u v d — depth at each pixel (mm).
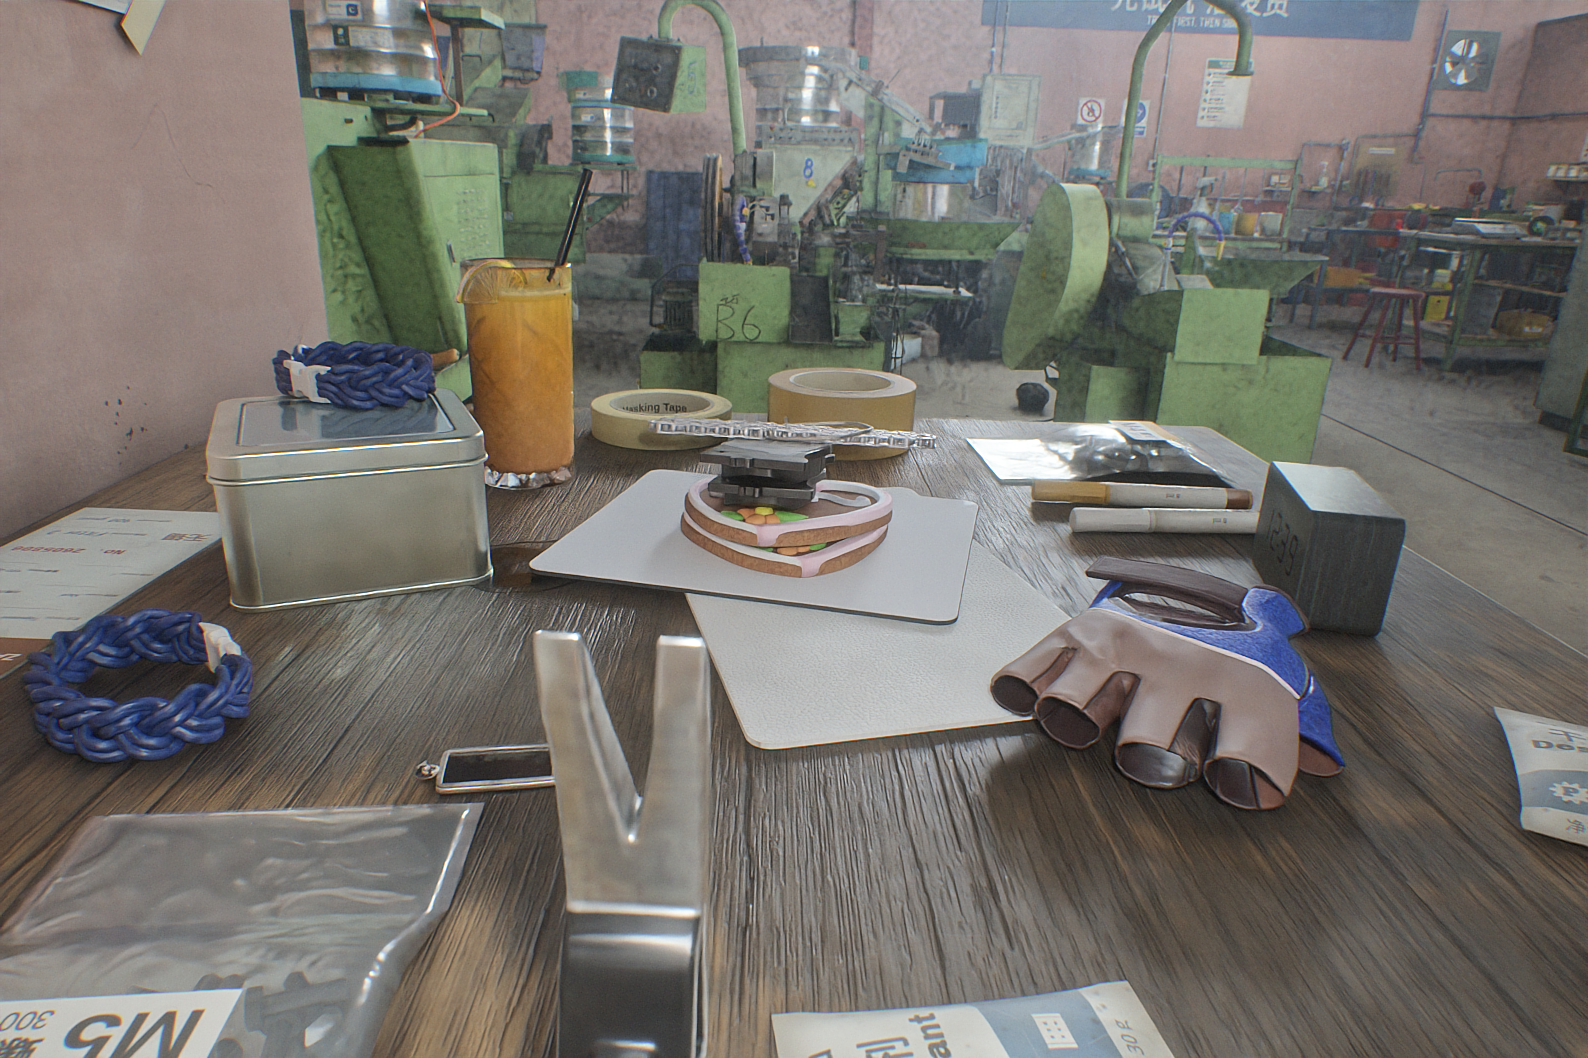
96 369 628
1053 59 9018
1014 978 274
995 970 277
